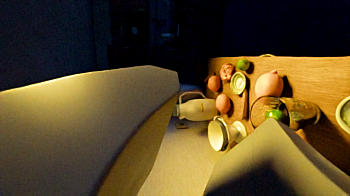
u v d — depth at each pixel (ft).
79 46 5.479
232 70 1.622
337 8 1.982
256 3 3.984
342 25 1.929
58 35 4.029
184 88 2.665
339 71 0.575
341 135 0.572
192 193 1.165
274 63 1.030
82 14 5.430
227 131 1.327
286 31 3.025
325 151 0.638
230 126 1.447
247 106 1.408
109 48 5.707
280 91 0.892
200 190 1.200
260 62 1.199
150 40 7.628
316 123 0.695
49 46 3.659
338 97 0.583
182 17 5.911
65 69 4.578
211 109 2.058
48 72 3.687
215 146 1.553
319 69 0.670
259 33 4.052
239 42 5.247
